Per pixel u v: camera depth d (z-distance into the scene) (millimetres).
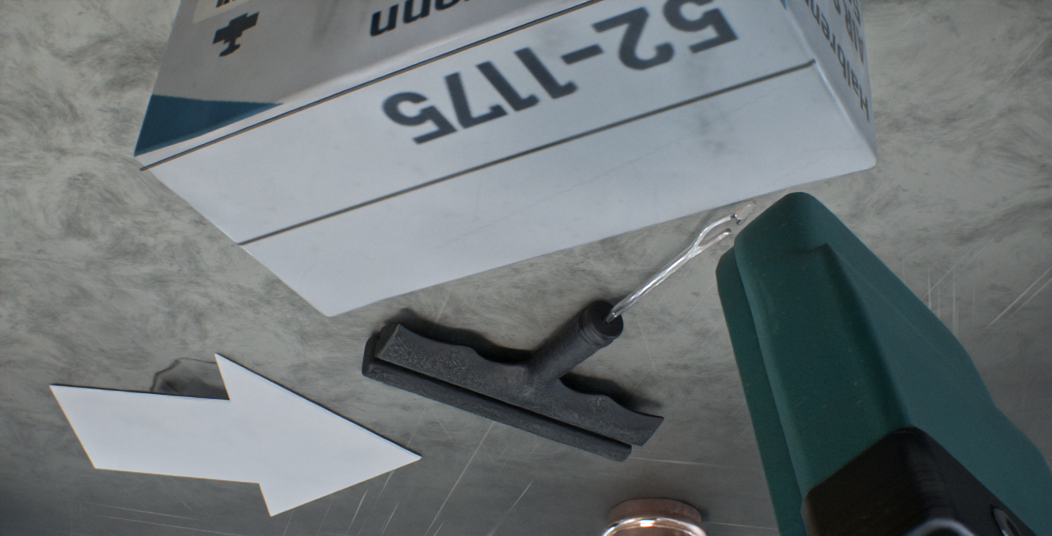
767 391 118
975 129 347
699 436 496
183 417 511
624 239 399
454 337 451
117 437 530
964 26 317
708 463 514
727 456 508
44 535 631
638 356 453
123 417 515
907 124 348
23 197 403
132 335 467
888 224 384
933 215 379
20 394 511
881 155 359
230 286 436
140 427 521
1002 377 448
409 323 446
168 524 604
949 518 92
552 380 445
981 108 341
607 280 417
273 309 445
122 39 343
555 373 440
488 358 452
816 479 105
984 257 393
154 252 423
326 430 510
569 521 567
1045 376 446
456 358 443
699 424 489
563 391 458
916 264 399
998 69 328
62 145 381
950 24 317
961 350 150
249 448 528
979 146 353
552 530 575
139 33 340
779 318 122
